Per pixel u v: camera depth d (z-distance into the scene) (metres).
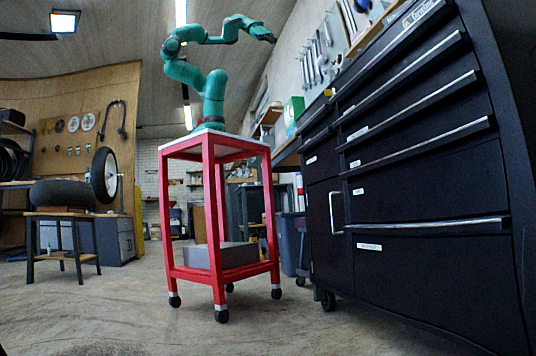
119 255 2.366
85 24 2.226
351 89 0.834
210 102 1.454
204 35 1.463
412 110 0.530
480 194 0.378
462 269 0.407
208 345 0.836
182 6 2.433
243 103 5.540
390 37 0.603
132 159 3.157
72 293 1.204
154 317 1.087
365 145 0.807
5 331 0.761
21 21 1.997
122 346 0.706
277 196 3.502
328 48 1.988
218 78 1.413
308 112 1.195
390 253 0.667
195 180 7.114
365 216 0.793
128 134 3.190
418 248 0.558
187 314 1.186
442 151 0.500
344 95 0.881
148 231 6.341
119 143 3.144
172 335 0.898
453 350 0.529
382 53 0.606
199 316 1.167
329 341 0.820
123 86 3.253
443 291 0.451
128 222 2.840
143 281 1.847
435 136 0.503
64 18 1.911
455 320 0.397
